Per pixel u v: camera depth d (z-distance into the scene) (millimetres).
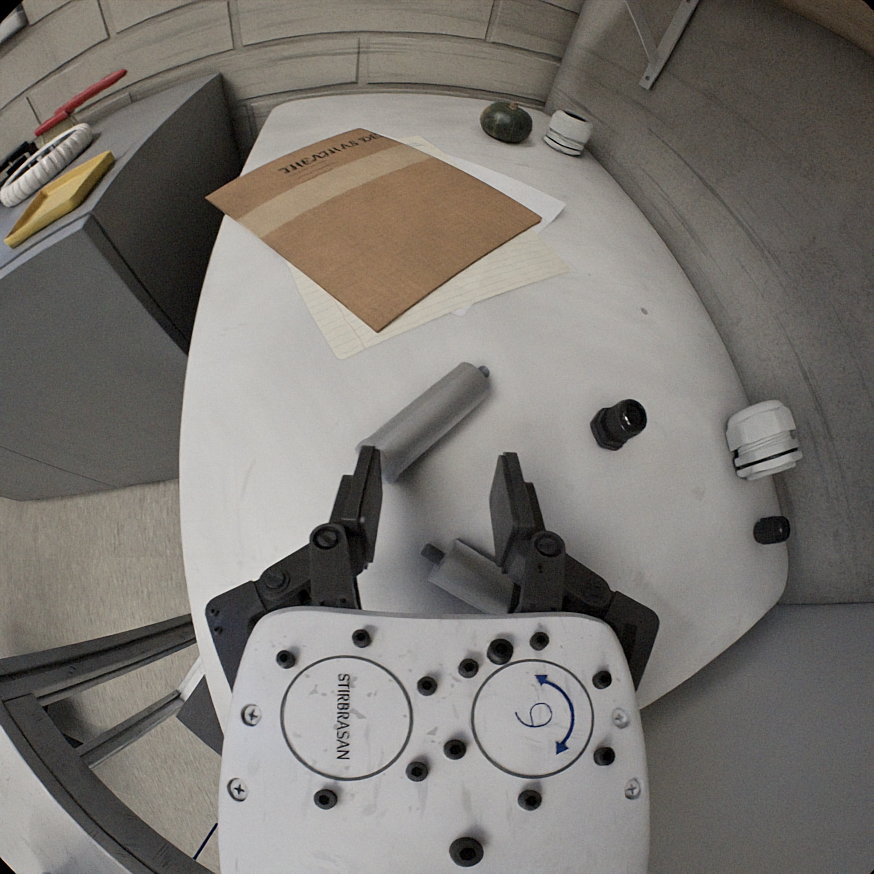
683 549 196
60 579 597
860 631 97
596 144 360
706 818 58
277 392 188
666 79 194
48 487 529
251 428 179
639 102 250
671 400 234
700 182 234
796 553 204
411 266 226
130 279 196
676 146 239
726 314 266
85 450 428
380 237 233
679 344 257
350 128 304
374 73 336
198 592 145
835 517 163
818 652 116
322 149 274
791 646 145
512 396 210
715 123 176
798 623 165
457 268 232
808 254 152
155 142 174
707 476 218
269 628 67
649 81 212
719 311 274
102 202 134
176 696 493
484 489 189
